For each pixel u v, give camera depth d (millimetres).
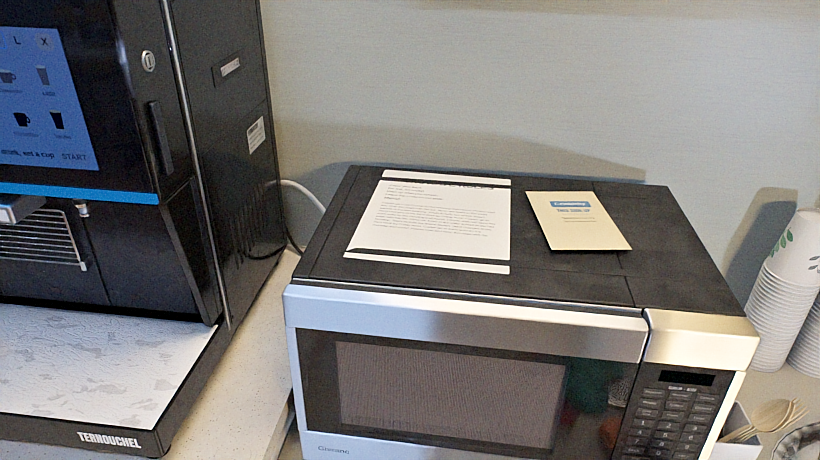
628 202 876
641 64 883
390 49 921
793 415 749
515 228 802
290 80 970
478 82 930
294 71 961
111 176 622
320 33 922
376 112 980
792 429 884
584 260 734
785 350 987
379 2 885
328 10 902
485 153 993
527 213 841
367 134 1003
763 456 858
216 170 768
